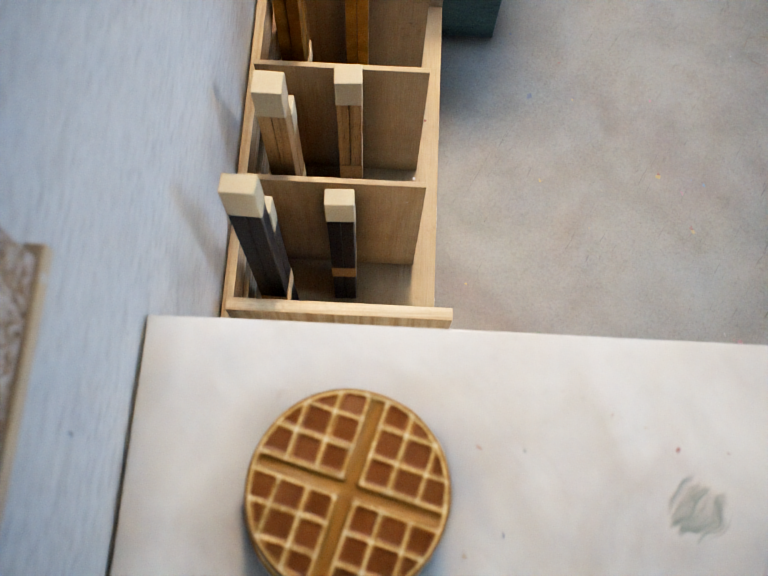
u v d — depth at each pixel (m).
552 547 0.674
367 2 1.171
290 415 0.667
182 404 0.707
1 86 0.443
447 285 1.700
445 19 1.848
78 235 0.567
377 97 1.219
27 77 0.474
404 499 0.647
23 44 0.467
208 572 0.662
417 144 1.356
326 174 1.447
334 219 1.034
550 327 1.674
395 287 1.380
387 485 0.650
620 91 1.865
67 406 0.563
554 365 0.726
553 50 1.897
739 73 1.887
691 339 1.672
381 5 1.295
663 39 1.914
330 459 0.658
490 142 1.814
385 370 0.721
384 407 0.671
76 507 0.591
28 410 0.499
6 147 0.452
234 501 0.681
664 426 0.710
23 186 0.476
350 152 1.236
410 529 0.639
